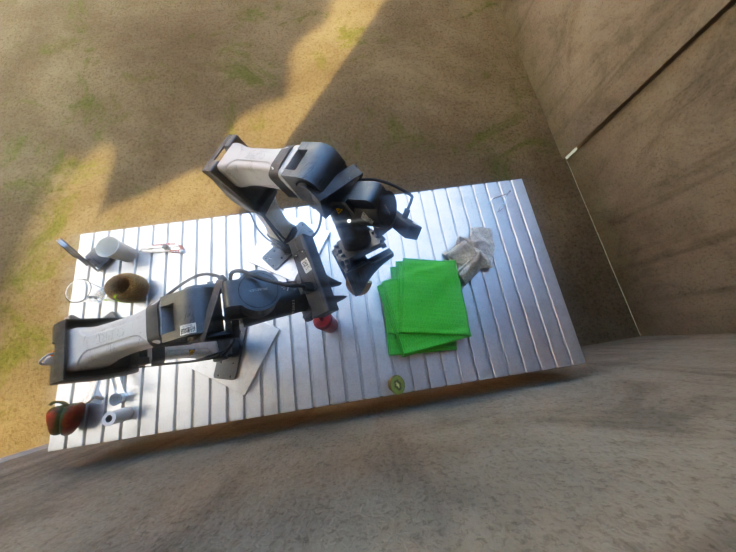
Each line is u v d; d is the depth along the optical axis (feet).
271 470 1.757
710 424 1.417
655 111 4.527
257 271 1.112
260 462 1.930
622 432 1.488
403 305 2.696
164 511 1.449
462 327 2.615
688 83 4.060
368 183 1.222
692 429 1.396
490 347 2.789
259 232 3.109
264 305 1.078
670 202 4.510
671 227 4.549
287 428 2.740
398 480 1.371
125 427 2.549
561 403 2.131
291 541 1.048
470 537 0.920
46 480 2.333
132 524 1.369
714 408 1.597
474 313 2.884
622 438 1.422
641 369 2.767
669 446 1.274
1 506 1.904
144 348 1.284
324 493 1.363
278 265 2.923
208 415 2.587
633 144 4.938
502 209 3.228
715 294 4.117
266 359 2.731
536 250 3.089
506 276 3.000
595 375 2.831
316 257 1.226
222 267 2.989
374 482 1.390
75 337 1.232
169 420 2.569
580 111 5.789
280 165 1.241
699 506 0.892
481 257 2.900
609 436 1.467
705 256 4.166
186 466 2.102
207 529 1.219
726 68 3.653
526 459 1.370
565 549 0.813
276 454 2.039
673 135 4.335
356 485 1.390
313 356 2.744
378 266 1.615
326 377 2.693
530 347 2.794
